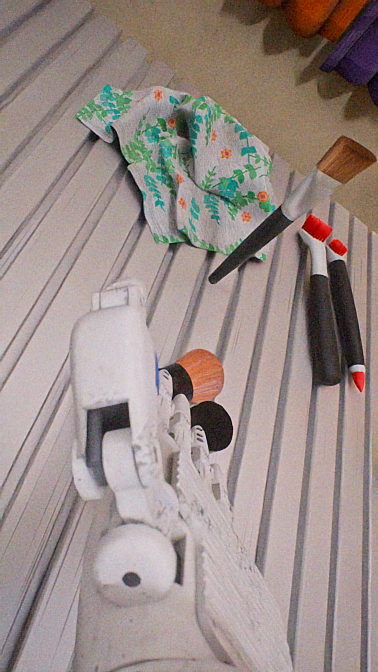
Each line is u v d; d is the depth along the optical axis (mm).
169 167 412
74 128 396
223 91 1168
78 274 335
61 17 451
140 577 90
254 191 442
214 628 91
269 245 459
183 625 89
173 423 215
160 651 84
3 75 377
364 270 567
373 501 403
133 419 95
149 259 379
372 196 1293
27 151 373
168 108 441
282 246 492
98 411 99
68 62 428
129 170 400
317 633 318
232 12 1023
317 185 300
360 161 281
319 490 374
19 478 268
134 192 403
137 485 94
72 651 236
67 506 275
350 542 369
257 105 1174
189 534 114
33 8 436
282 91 1130
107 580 90
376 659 335
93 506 272
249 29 1041
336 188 304
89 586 101
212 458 331
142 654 83
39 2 443
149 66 500
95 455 92
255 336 411
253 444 357
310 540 348
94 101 423
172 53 1127
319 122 1167
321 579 339
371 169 1230
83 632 93
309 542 347
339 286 496
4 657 229
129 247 389
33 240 326
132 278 149
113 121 425
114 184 411
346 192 1304
